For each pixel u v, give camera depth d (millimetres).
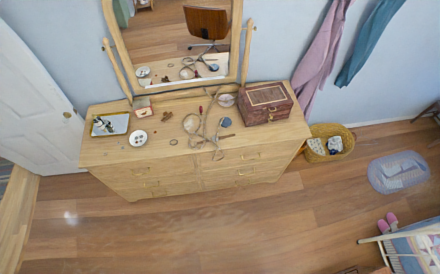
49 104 1144
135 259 1623
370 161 2094
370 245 1656
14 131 1260
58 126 1329
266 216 1836
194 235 1751
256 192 1947
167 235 1744
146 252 1661
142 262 1614
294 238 1733
